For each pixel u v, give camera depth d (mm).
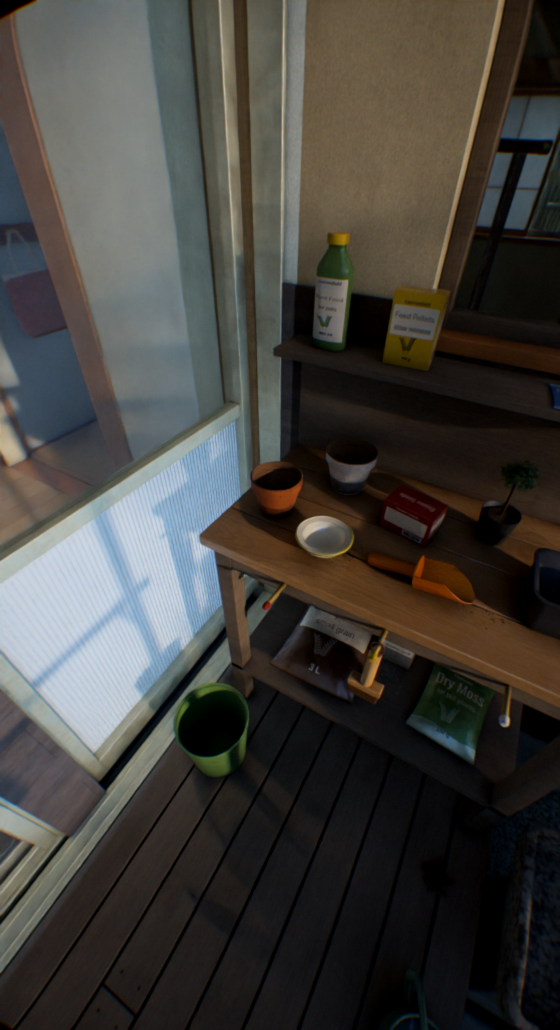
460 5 574
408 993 873
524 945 802
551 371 774
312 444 1151
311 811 1160
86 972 912
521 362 790
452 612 742
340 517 934
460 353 834
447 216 724
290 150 782
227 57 725
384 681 1222
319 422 1095
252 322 1039
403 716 1145
